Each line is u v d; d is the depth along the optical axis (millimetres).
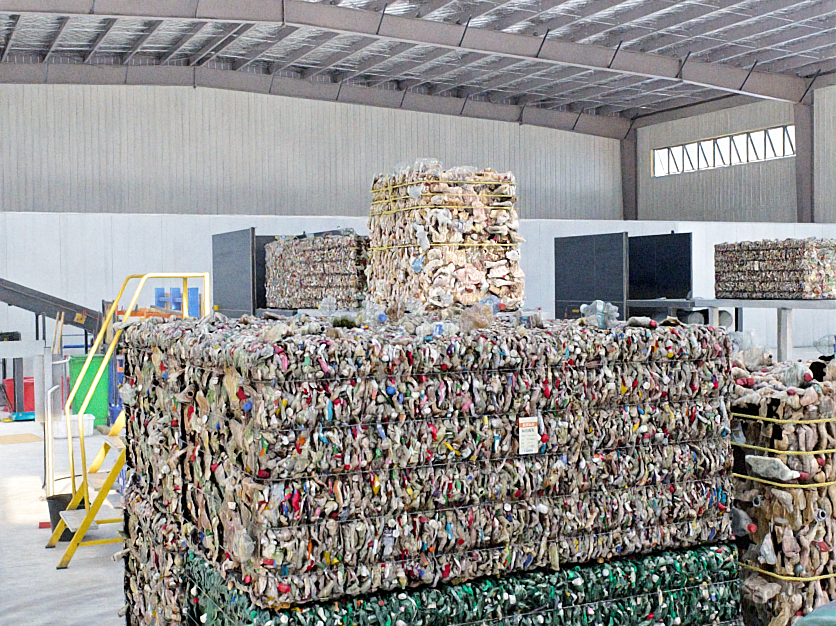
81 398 13951
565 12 29322
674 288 18932
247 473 3428
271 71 37175
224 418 3642
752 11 28212
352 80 38882
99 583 6742
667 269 19094
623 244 18009
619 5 28429
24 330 20426
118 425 7850
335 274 12586
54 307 17137
